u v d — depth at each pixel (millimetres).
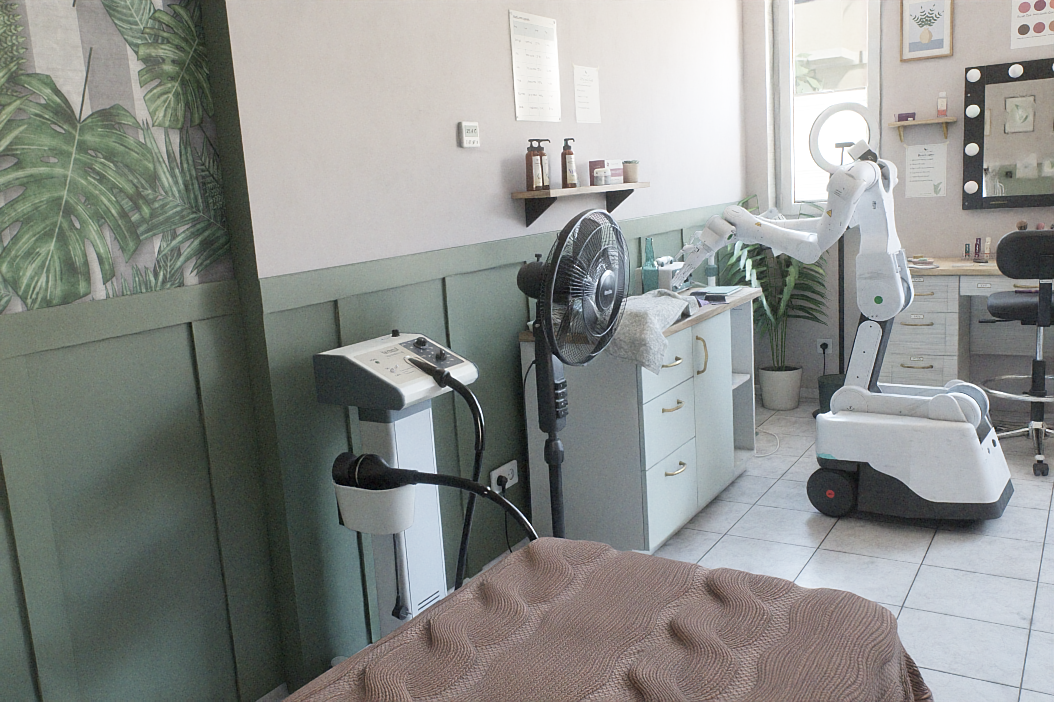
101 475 1976
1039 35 4315
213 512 2231
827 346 5082
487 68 2988
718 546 3244
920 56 4585
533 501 3245
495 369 3096
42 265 1848
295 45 2283
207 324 2183
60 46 1862
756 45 5004
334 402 2256
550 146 3344
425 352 2370
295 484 2341
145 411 2061
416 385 2195
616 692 1232
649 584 1538
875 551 3117
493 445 3104
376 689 1256
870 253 3325
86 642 1962
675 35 4257
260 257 2214
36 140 1828
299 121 2304
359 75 2481
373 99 2532
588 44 3556
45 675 1878
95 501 1967
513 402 3200
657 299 3146
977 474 3178
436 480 2096
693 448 3329
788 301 4864
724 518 3498
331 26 2385
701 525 3445
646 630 1388
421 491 2385
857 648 1297
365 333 2541
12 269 1798
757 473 3983
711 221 3419
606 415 3024
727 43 4834
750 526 3404
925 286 4335
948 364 4339
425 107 2725
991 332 4602
